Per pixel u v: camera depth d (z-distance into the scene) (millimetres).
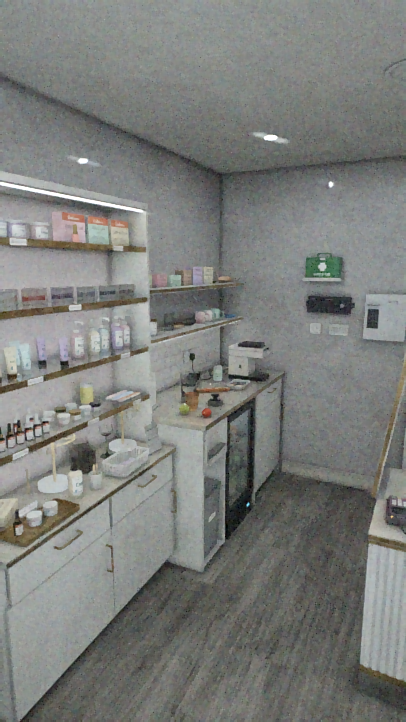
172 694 1929
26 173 2010
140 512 2347
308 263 3465
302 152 3049
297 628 2277
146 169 2808
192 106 2184
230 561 2785
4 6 1365
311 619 2335
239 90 1986
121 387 2669
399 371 3420
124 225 2388
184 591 2529
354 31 1497
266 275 3730
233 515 3070
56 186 1824
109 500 2120
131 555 2308
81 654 2118
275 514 3313
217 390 3157
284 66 1751
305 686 1967
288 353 3769
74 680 1993
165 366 3199
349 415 3643
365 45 1590
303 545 2948
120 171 2586
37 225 1865
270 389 3545
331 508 3399
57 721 1818
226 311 3943
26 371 1858
